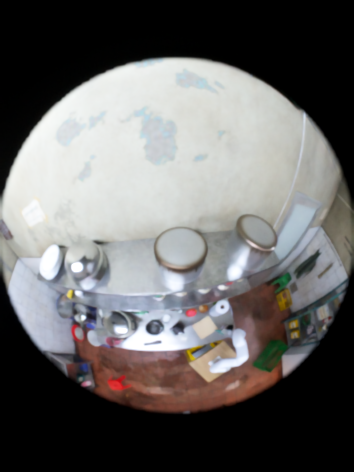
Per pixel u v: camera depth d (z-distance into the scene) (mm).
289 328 982
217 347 763
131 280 405
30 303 435
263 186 407
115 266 441
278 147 258
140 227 495
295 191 421
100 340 743
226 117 210
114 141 239
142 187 374
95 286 371
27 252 443
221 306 967
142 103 164
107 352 1048
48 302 844
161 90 136
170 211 460
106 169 299
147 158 305
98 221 435
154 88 126
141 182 360
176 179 371
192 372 920
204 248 379
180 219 495
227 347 742
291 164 303
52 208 318
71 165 239
